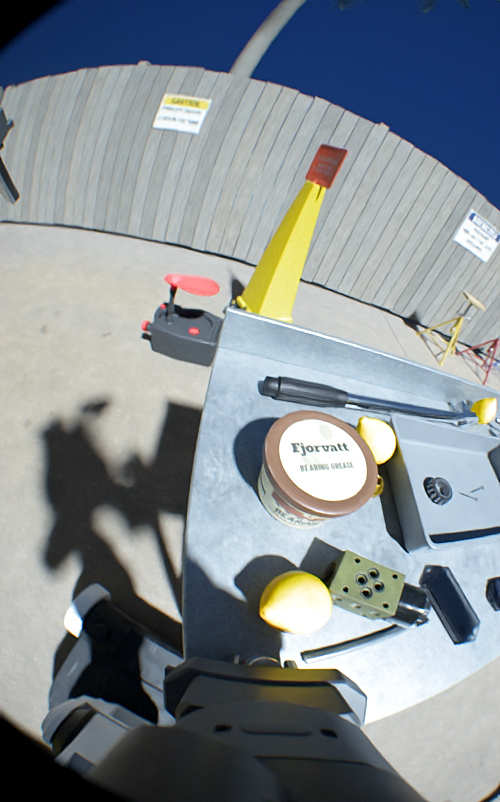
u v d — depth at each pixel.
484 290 3.192
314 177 1.367
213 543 0.228
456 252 2.802
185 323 1.453
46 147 1.141
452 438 0.469
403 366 0.515
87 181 1.624
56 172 1.399
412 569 0.286
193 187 2.012
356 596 0.199
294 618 0.163
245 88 1.439
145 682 0.325
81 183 1.610
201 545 0.222
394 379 0.536
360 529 0.305
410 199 2.359
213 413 0.339
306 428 0.283
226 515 0.255
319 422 0.296
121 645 0.371
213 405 0.347
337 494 0.240
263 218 2.356
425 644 0.212
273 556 0.244
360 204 2.371
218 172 1.966
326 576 0.222
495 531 0.375
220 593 0.196
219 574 0.209
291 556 0.251
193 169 1.892
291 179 2.130
